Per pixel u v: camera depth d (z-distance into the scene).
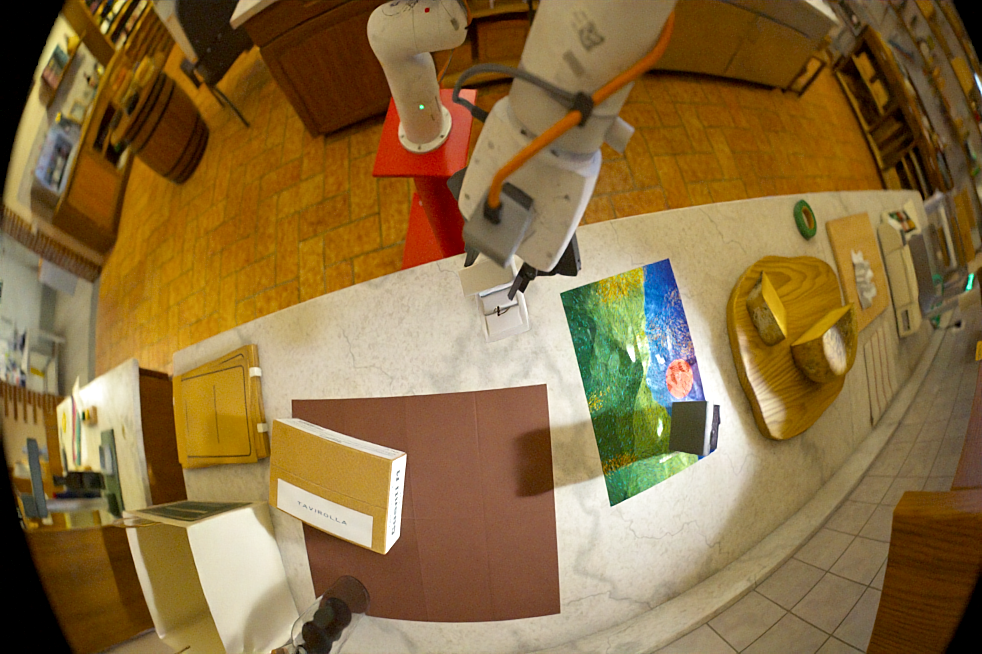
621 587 0.469
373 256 1.491
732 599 0.379
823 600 0.242
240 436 0.469
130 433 0.464
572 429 0.513
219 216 1.524
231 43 1.143
